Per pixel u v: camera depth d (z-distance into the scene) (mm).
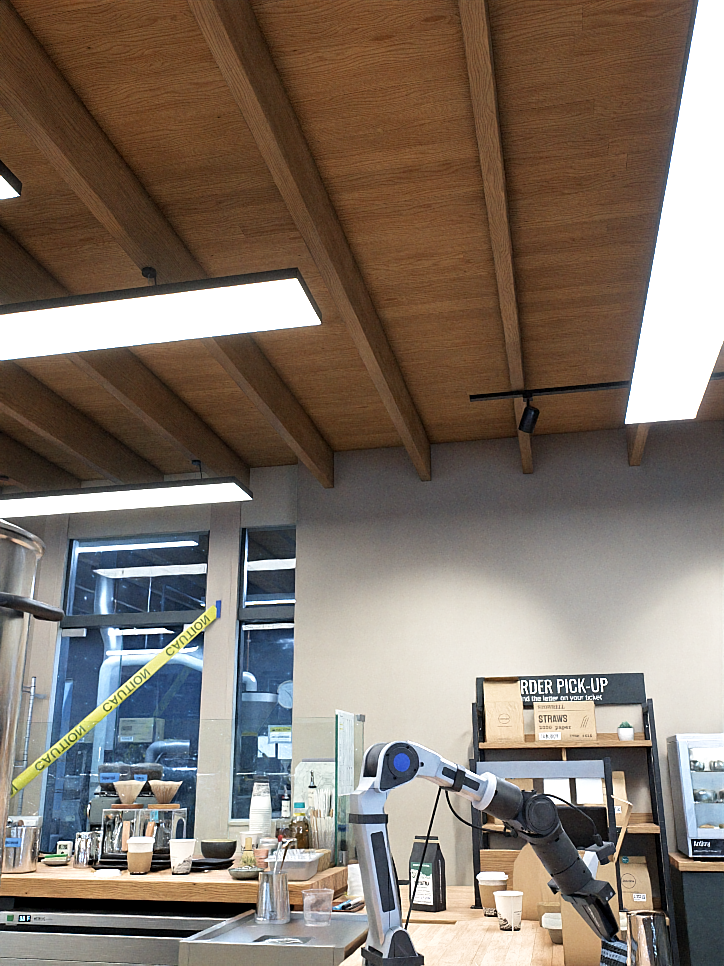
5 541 758
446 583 5067
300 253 3379
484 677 4835
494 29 2360
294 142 2623
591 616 4838
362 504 5327
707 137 2133
